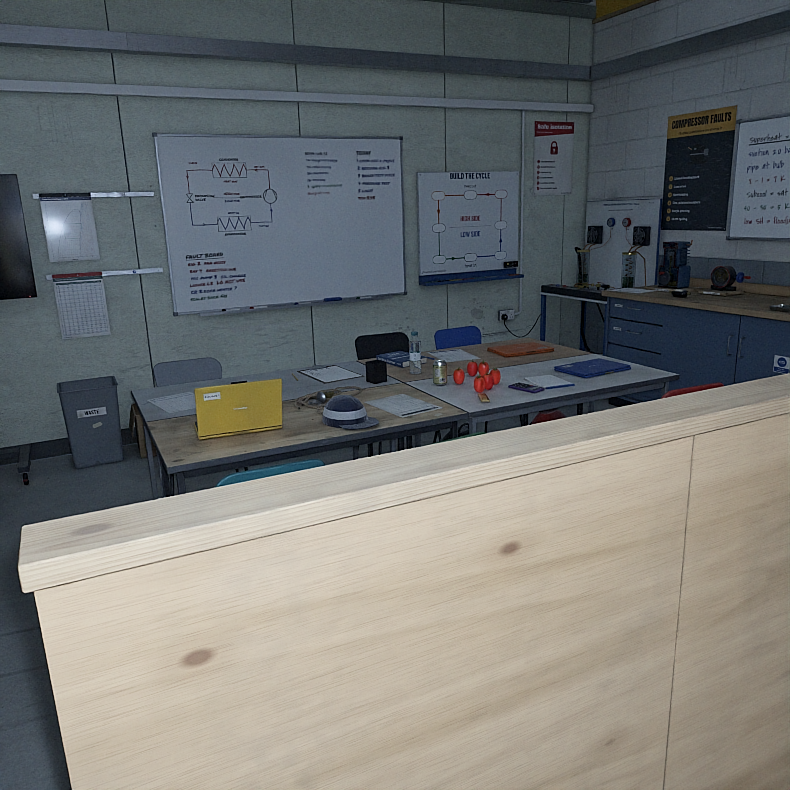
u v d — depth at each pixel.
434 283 5.472
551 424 0.964
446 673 0.887
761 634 1.190
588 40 5.747
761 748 1.274
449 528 0.836
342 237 5.162
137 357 4.718
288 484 0.784
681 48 4.881
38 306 4.382
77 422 4.309
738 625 1.153
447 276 5.638
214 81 4.545
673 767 1.161
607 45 5.627
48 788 1.927
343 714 0.828
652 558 1.017
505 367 3.566
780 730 1.290
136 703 0.707
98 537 0.669
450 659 0.884
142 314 4.670
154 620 0.696
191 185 4.611
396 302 5.500
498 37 5.378
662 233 5.394
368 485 0.773
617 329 5.162
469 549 0.858
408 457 0.856
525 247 5.929
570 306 6.292
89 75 4.225
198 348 4.887
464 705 0.914
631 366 3.495
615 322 5.171
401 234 5.370
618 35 5.508
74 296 4.443
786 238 4.466
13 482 4.195
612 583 0.990
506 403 2.919
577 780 1.055
